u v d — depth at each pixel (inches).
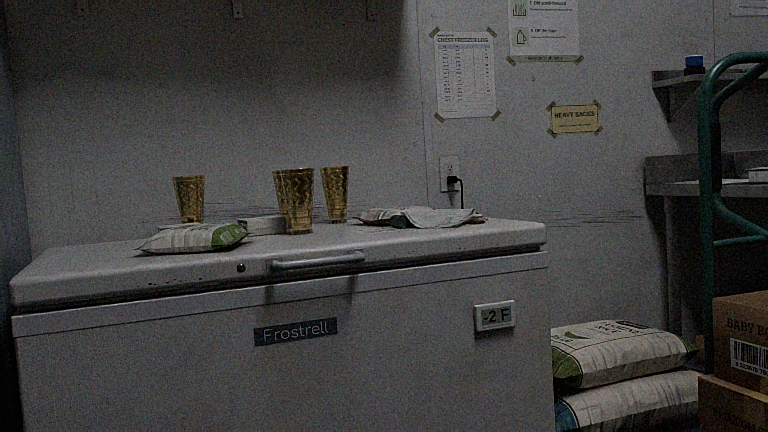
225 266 51.50
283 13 79.56
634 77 97.34
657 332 81.23
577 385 74.92
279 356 53.48
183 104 76.20
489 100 89.44
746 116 104.92
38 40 70.94
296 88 80.53
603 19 95.01
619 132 96.94
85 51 72.51
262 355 53.01
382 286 56.15
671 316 96.93
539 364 61.87
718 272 104.60
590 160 95.48
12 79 70.31
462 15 87.52
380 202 84.93
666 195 93.98
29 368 47.39
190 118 76.54
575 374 74.11
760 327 52.44
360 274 55.46
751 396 52.44
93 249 63.92
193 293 51.36
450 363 58.74
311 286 54.05
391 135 84.98
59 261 55.55
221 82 77.51
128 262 51.70
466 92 88.22
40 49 71.05
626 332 81.52
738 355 54.66
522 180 91.85
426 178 86.94
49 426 48.02
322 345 54.66
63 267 51.25
